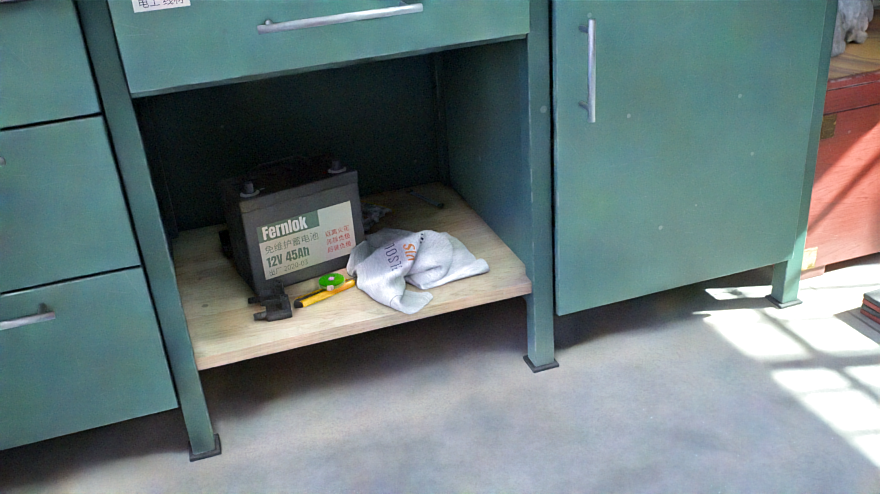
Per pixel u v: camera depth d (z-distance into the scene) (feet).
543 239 5.120
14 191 4.000
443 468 4.769
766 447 4.731
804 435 4.796
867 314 5.784
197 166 6.143
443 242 5.600
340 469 4.823
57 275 4.229
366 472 4.785
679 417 5.012
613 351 5.658
